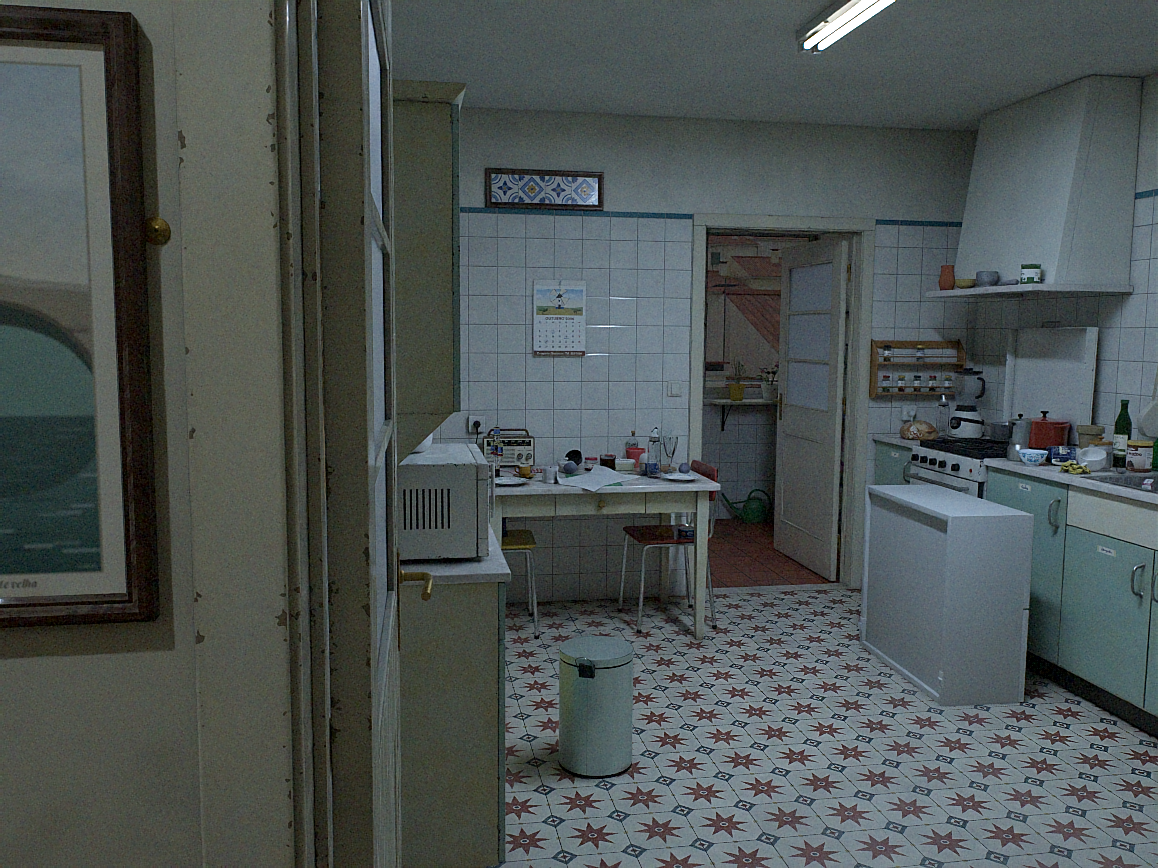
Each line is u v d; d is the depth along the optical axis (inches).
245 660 27.71
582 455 203.61
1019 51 151.81
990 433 193.30
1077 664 150.42
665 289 203.05
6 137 25.33
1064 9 132.18
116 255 25.84
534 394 200.48
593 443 203.76
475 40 148.18
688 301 204.19
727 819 113.79
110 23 25.06
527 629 186.10
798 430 240.13
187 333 26.53
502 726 96.63
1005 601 148.62
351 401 33.69
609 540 206.58
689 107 190.97
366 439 33.91
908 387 211.94
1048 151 173.33
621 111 194.84
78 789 27.73
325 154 32.71
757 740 135.99
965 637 148.30
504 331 198.05
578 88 176.78
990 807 117.15
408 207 89.73
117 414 26.52
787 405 246.91
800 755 131.25
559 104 189.26
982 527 146.79
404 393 91.43
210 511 27.12
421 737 95.17
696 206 202.38
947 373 216.36
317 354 30.08
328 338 33.35
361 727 34.94
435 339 91.41
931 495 164.96
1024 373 195.10
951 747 134.15
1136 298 168.61
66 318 26.04
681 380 205.71
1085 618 148.53
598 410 203.22
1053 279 167.56
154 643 27.68
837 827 112.13
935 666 152.27
